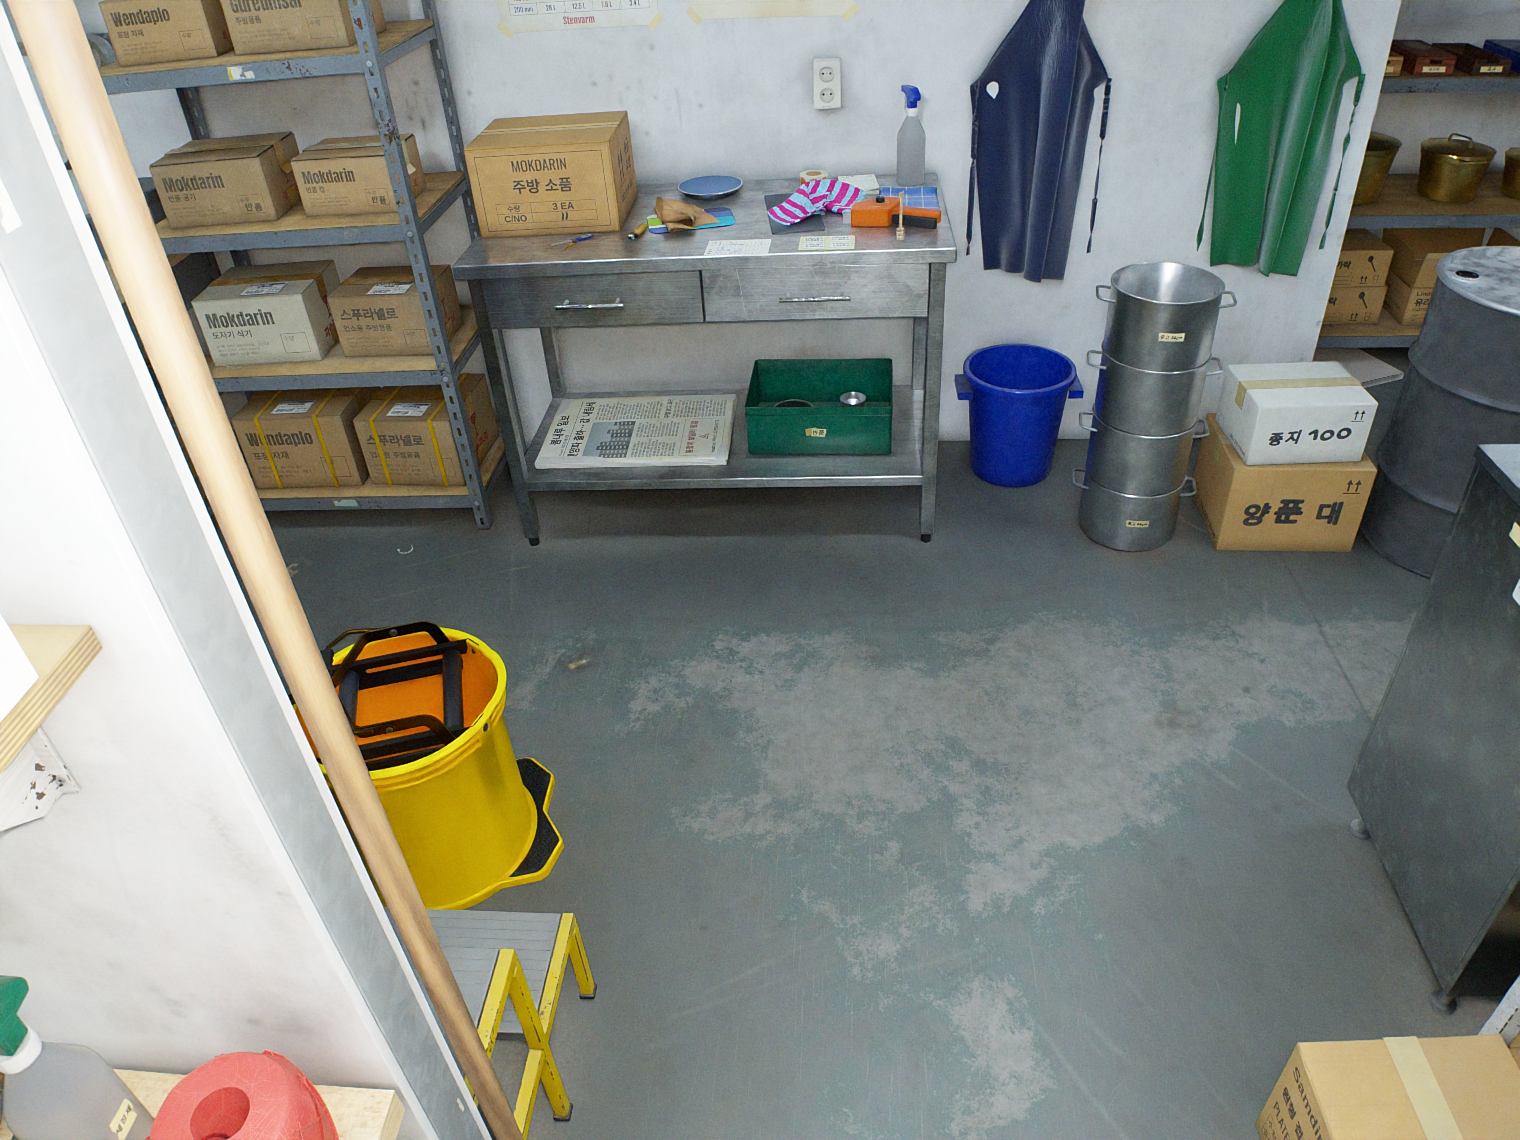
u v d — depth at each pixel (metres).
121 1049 0.880
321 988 0.788
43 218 0.484
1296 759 2.191
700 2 2.640
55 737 0.635
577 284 2.509
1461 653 1.615
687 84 2.763
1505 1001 1.465
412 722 1.789
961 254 2.987
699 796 2.219
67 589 0.560
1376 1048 1.429
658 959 1.908
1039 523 2.951
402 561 2.992
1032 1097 1.658
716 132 2.833
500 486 3.293
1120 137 2.762
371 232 2.577
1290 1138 1.463
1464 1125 1.331
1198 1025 1.734
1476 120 3.462
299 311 2.812
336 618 2.795
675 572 2.869
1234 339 3.076
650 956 1.914
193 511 0.605
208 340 2.866
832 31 2.660
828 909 1.973
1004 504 3.039
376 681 2.031
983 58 2.672
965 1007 1.793
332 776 0.680
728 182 2.817
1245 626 2.544
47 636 0.565
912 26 2.639
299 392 3.114
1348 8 2.529
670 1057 1.753
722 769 2.277
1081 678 2.435
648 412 3.123
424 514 3.188
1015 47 2.634
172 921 0.749
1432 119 3.474
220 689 0.630
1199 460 2.946
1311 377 2.661
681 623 2.690
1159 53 2.631
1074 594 2.687
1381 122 3.496
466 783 1.885
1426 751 1.718
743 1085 1.706
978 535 2.922
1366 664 2.408
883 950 1.895
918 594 2.726
